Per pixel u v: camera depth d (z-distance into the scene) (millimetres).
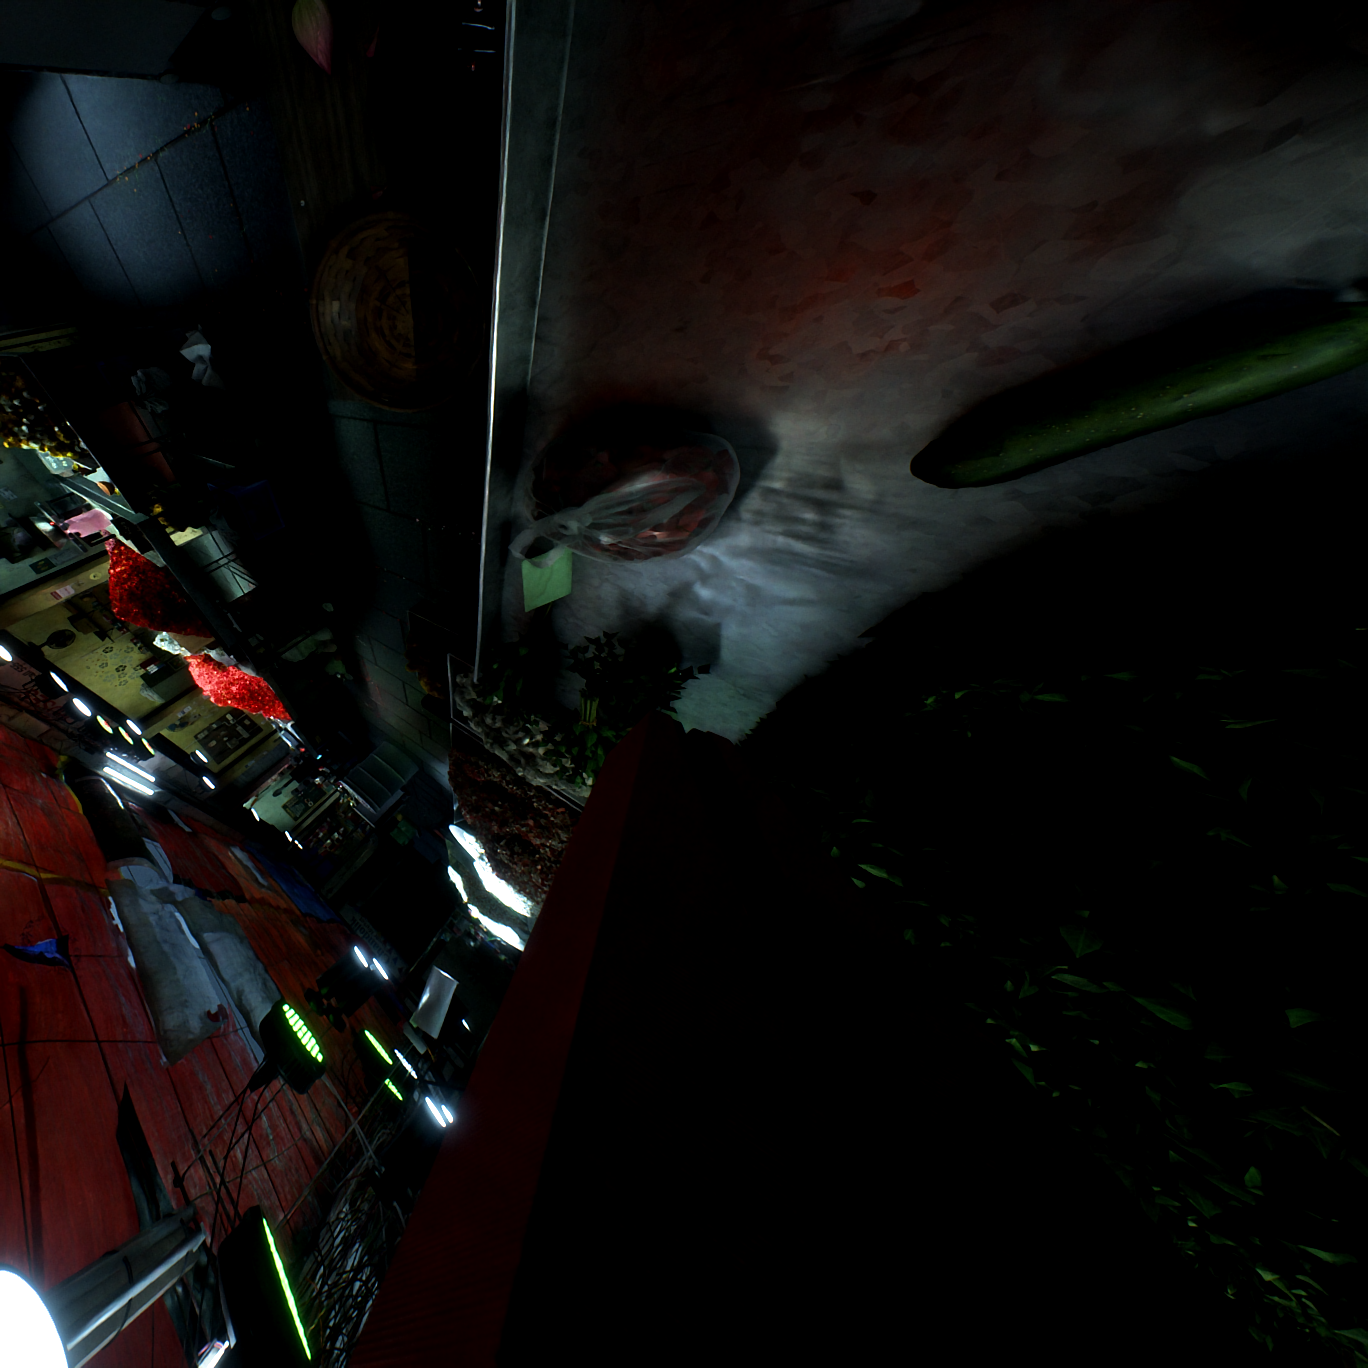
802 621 439
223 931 3383
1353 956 186
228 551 5005
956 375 276
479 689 1079
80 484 2850
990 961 317
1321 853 184
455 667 1169
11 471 4822
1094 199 214
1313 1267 229
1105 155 206
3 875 2172
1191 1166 236
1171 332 222
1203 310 213
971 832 277
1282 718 182
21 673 3983
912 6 214
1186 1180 247
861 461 333
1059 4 193
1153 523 262
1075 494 274
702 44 262
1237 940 202
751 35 249
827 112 248
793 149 264
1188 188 199
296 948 5059
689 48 266
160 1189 1543
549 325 424
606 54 290
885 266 269
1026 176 222
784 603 440
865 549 366
